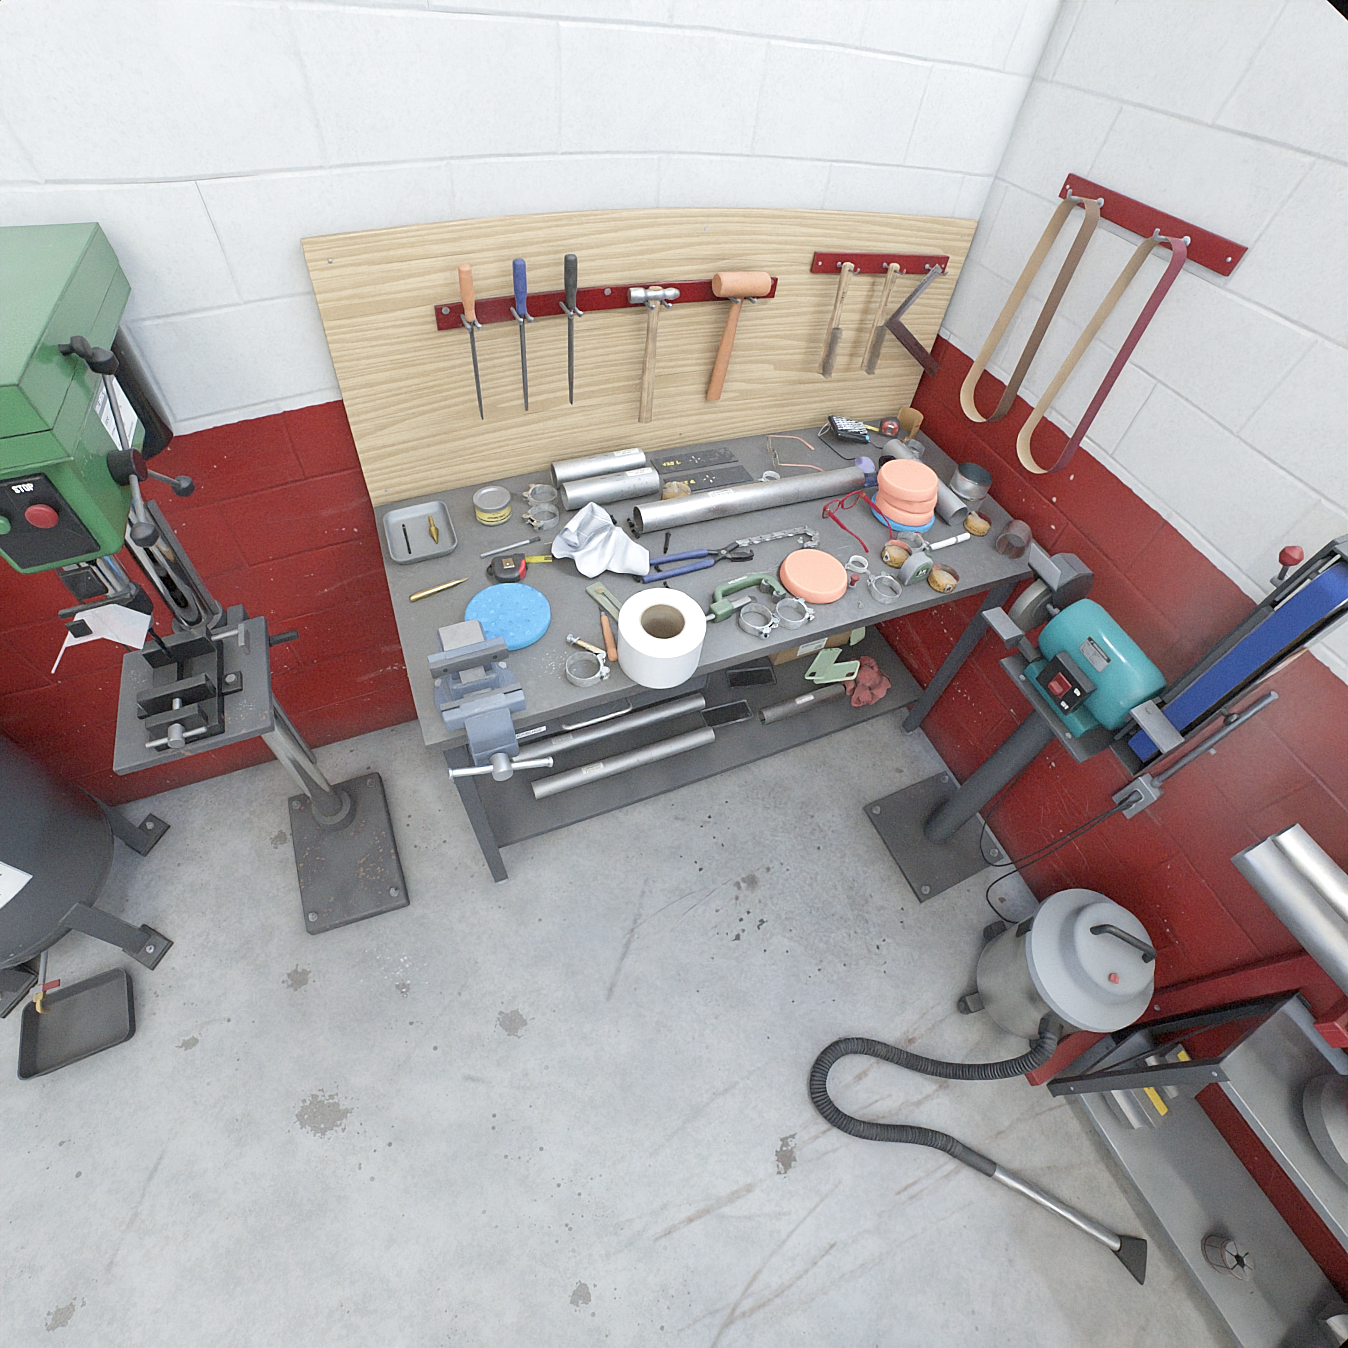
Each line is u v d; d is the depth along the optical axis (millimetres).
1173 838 1437
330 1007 1580
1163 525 1278
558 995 1676
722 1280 1301
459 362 1254
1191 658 1297
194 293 958
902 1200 1424
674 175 1130
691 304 1354
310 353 1125
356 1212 1309
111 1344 1130
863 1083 1595
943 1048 1660
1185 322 1104
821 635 1345
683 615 1167
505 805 1798
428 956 1697
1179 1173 1388
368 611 1698
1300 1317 1234
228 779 1933
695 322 1395
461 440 1400
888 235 1378
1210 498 1165
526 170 1028
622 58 940
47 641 1314
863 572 1450
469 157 976
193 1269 1211
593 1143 1461
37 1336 1122
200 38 741
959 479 1580
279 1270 1227
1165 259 1098
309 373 1154
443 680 1134
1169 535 1271
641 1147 1466
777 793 2110
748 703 2085
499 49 871
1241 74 917
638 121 1028
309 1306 1198
